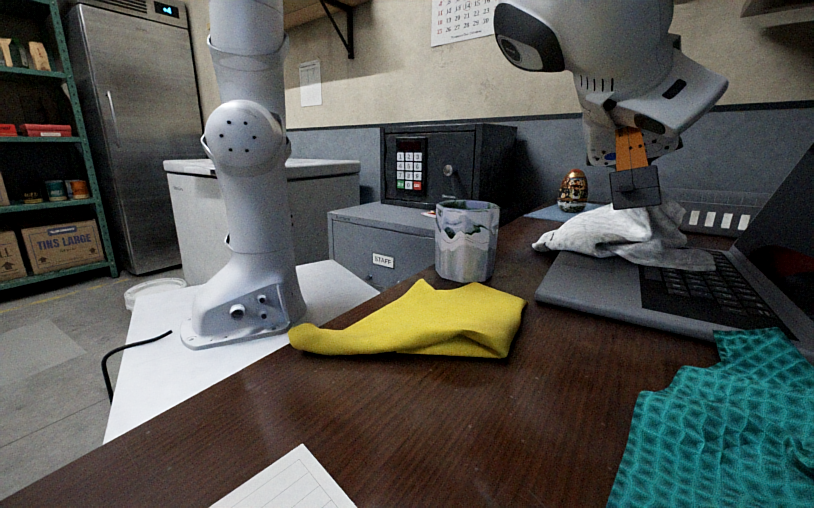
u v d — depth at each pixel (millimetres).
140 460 200
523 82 1169
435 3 1299
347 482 186
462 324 295
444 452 204
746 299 361
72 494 180
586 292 384
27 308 1980
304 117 1890
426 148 1074
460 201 500
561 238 582
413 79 1426
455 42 1285
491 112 1256
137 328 611
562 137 1130
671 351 301
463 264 443
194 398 248
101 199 2519
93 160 2432
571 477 188
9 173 2244
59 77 2050
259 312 589
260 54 512
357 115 1653
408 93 1454
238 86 558
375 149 1627
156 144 2347
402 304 388
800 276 343
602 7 276
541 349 305
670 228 527
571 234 563
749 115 862
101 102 2084
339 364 286
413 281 458
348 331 328
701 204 675
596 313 358
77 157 2498
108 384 548
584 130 447
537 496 178
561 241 535
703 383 245
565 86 1095
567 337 324
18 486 942
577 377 268
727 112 885
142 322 632
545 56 354
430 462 197
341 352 291
